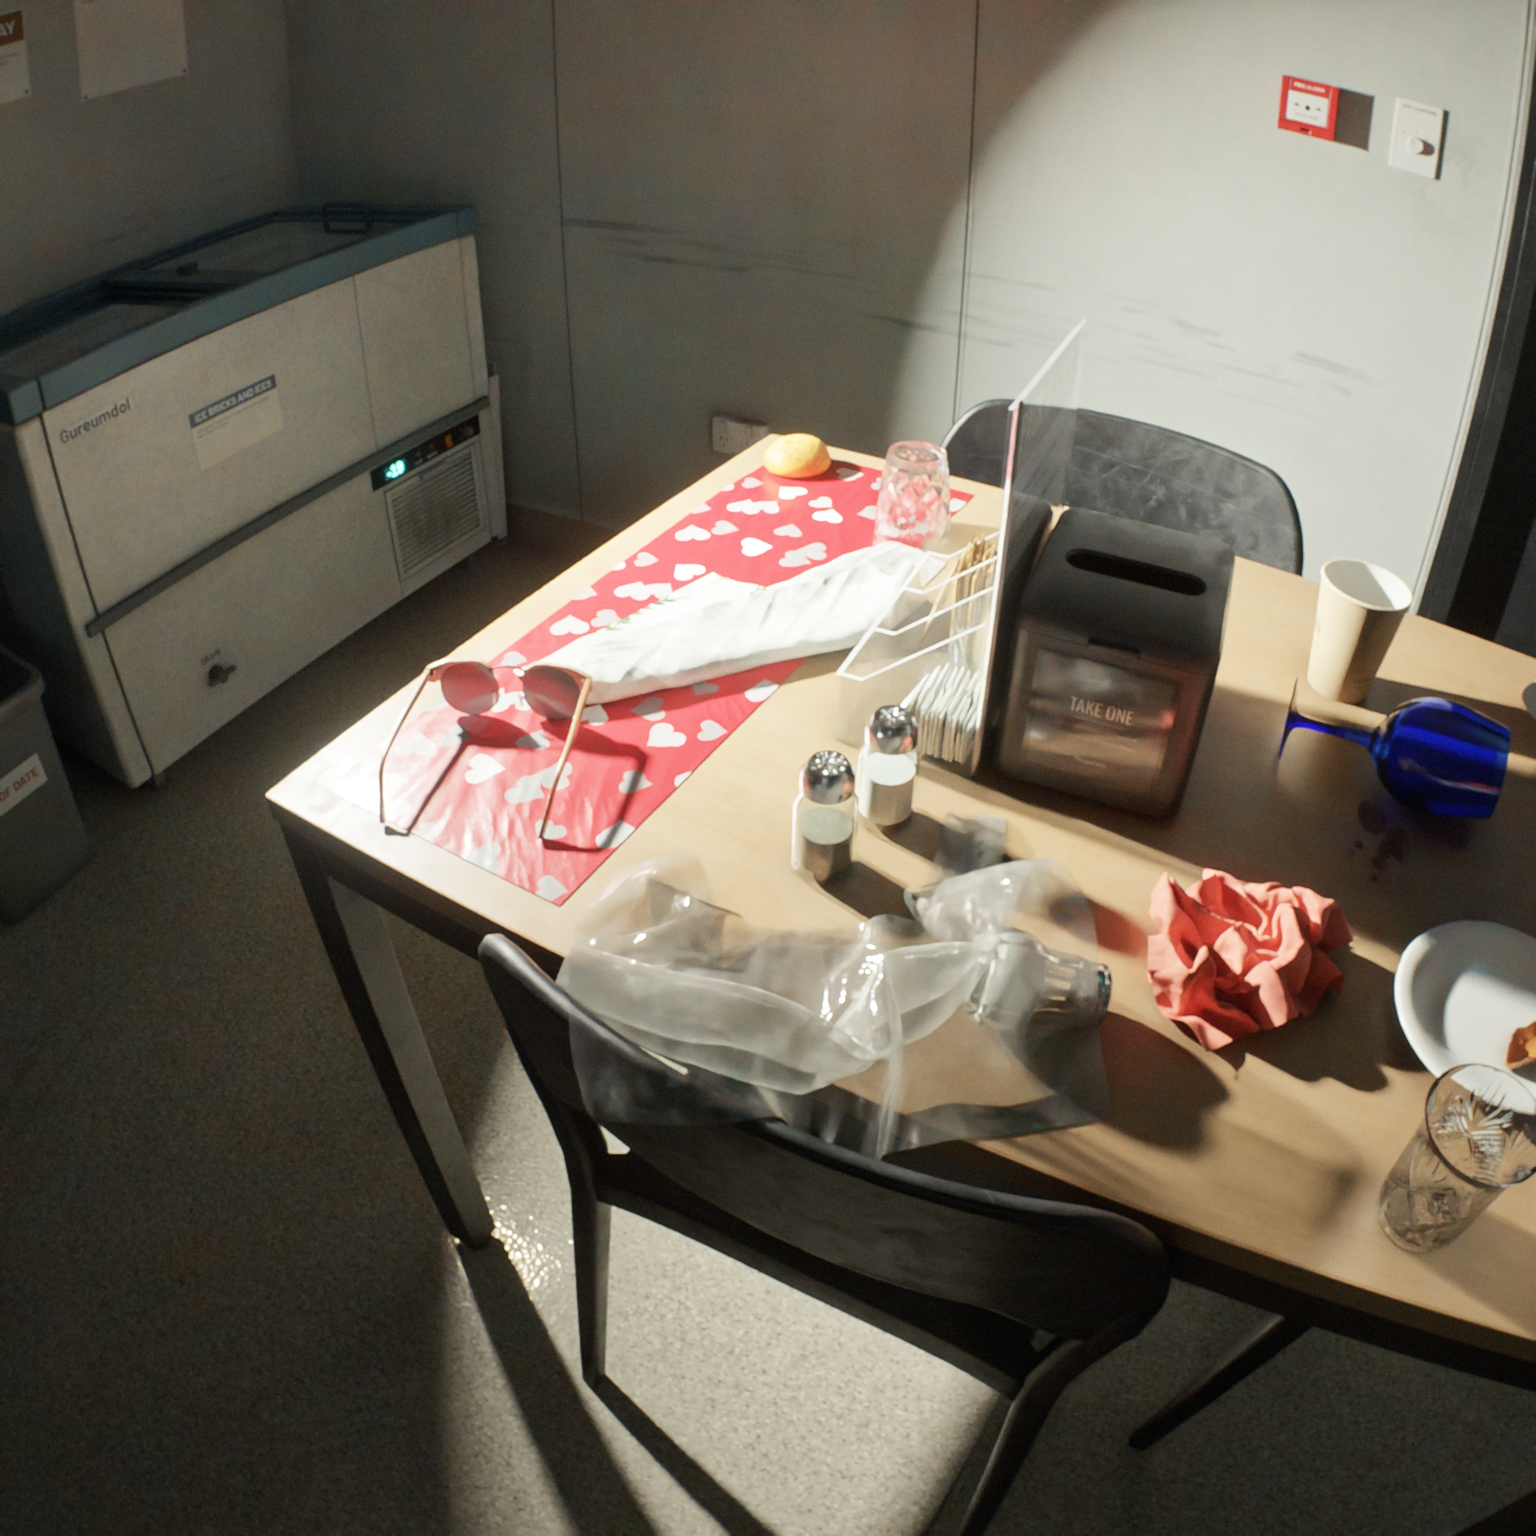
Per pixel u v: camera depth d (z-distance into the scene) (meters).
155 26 1.851
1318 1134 0.597
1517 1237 0.520
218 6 1.969
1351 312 1.508
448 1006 1.597
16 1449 0.955
